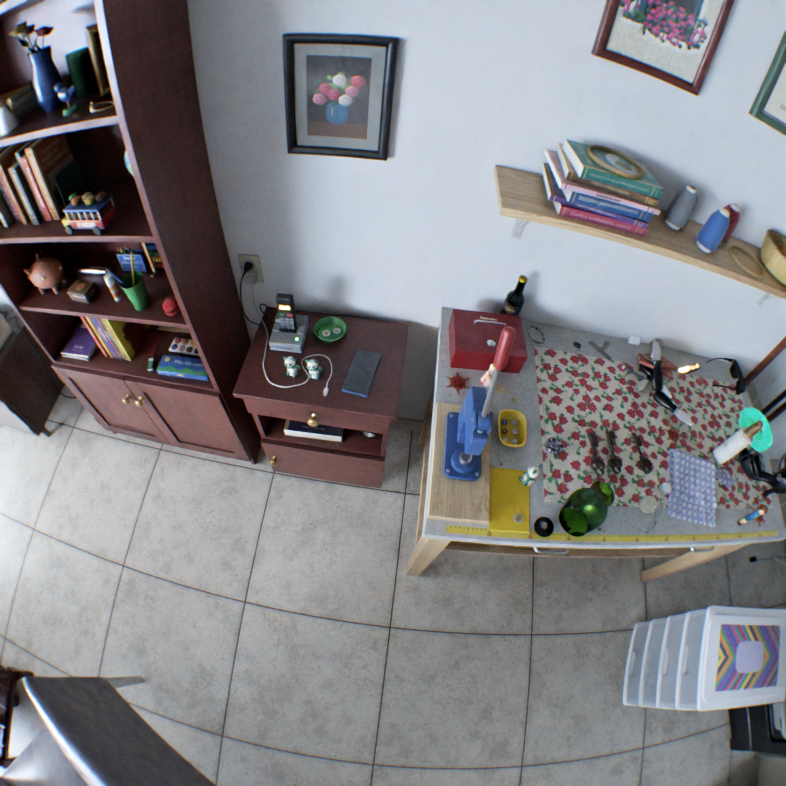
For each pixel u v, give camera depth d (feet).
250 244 3.861
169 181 2.568
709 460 3.539
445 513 3.036
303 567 5.133
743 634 3.321
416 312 4.435
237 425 4.942
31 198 2.564
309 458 4.929
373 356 4.159
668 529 3.116
